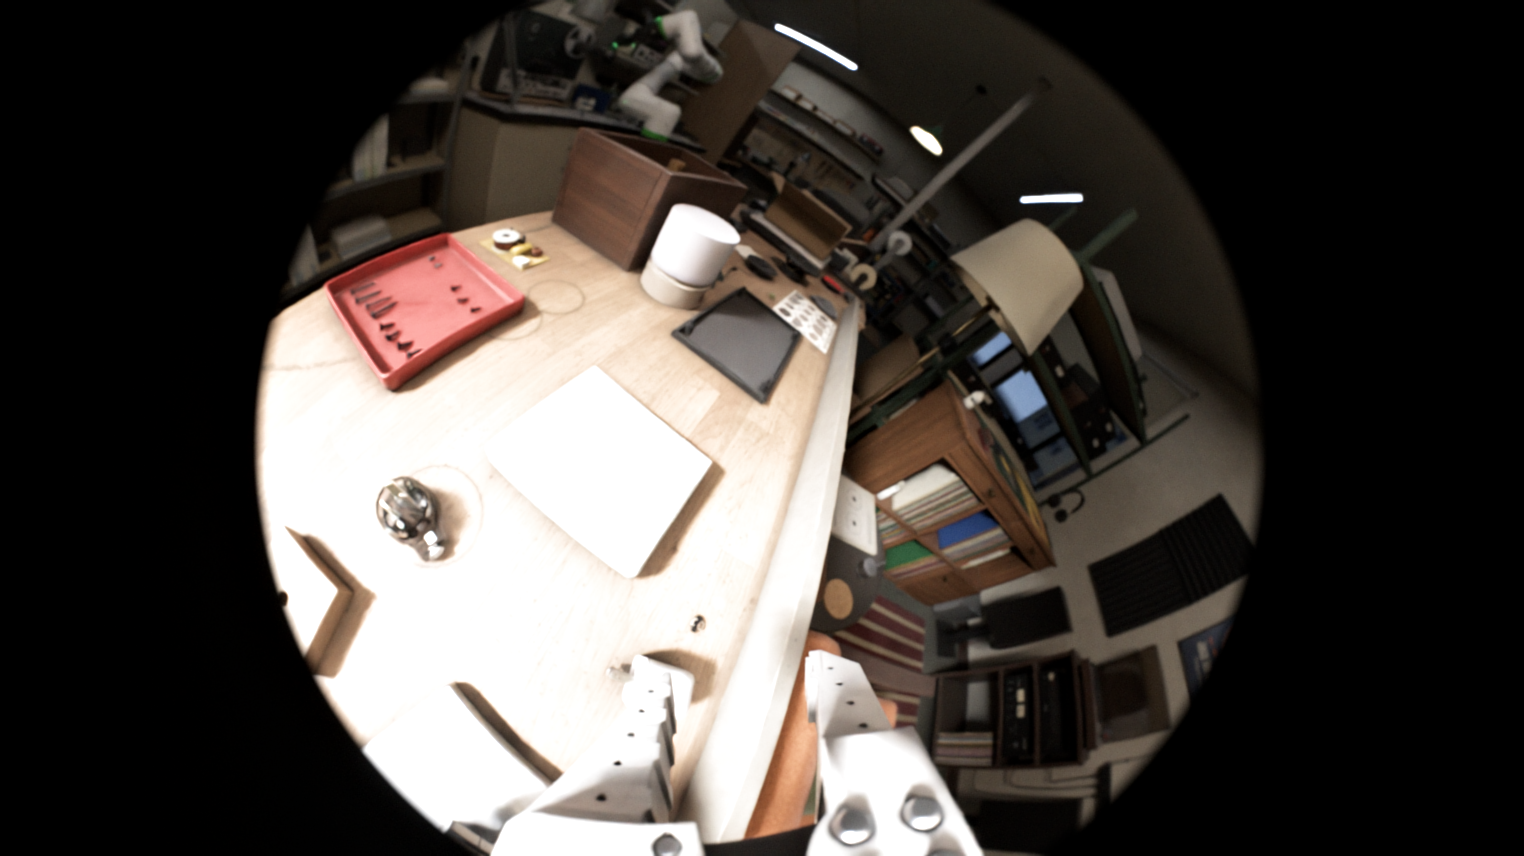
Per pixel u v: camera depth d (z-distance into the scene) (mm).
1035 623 1103
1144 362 1283
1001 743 763
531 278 286
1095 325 855
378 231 527
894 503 1200
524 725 109
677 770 141
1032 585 1486
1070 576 1275
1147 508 980
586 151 273
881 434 1309
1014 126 1124
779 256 867
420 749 53
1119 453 1320
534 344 254
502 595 148
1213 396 673
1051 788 503
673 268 360
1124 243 1038
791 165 3275
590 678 153
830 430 386
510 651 132
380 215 534
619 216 337
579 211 340
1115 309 700
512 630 140
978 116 1357
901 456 1084
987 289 572
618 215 336
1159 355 1161
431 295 191
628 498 219
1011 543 1076
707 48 1159
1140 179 518
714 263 369
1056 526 1563
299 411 74
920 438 1047
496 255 266
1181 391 924
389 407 139
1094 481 1435
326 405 95
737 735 151
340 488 92
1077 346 2037
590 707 141
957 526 1256
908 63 1262
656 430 265
